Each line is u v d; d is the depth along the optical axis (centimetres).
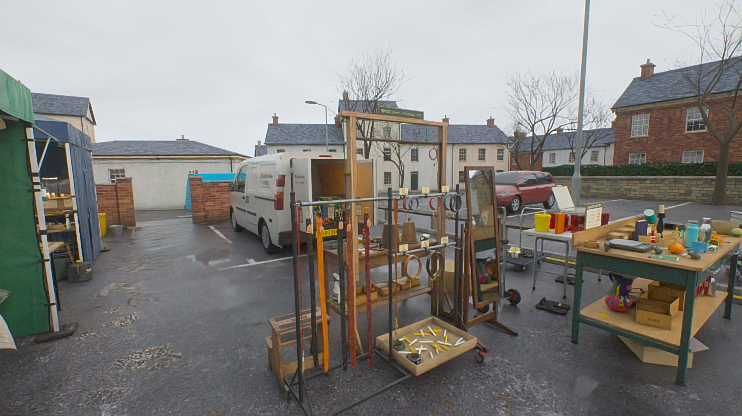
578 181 691.0
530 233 377.7
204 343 276.6
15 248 277.8
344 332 200.2
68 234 600.4
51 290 291.2
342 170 664.6
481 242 274.8
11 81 239.3
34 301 287.5
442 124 294.2
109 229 867.7
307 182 470.7
